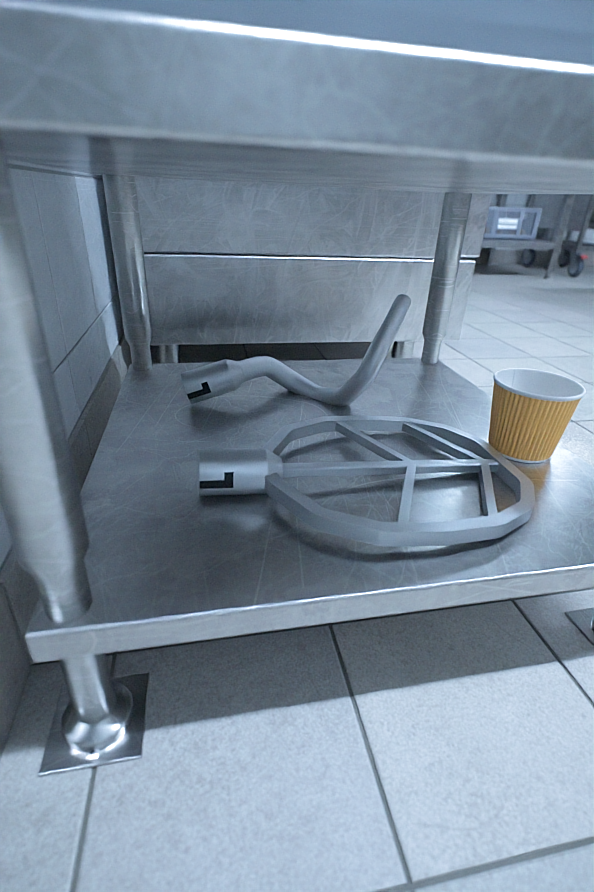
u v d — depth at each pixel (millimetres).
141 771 333
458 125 183
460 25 227
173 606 308
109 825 304
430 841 303
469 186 446
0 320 204
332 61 166
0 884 276
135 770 333
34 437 232
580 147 196
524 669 419
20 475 237
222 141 172
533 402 461
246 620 313
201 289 883
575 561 364
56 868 284
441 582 338
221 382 578
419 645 437
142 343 688
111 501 409
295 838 302
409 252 927
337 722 370
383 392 670
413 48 170
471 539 371
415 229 909
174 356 972
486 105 182
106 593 316
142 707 371
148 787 324
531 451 489
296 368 748
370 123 177
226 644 430
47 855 289
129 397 616
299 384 644
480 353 1312
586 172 222
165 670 404
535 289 2393
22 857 288
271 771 336
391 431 557
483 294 2202
